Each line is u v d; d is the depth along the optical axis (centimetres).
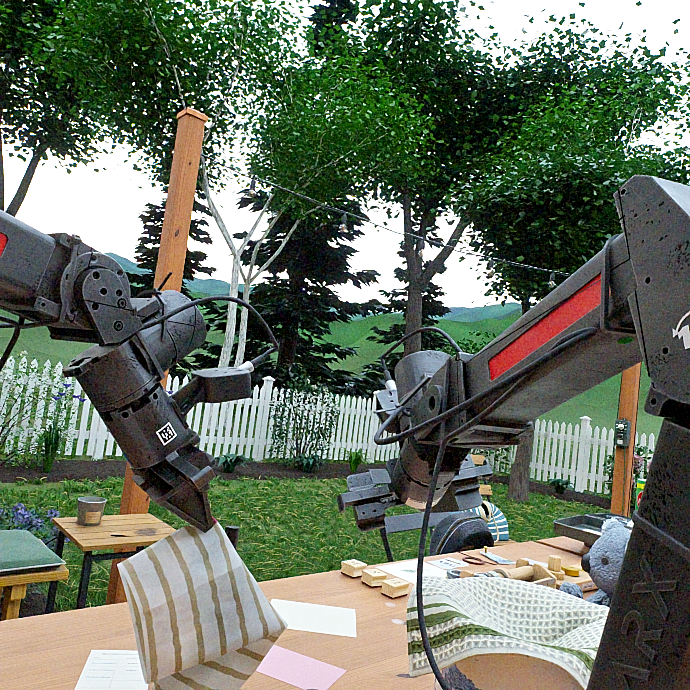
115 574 237.8
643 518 25.7
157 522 215.6
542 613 66.8
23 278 39.3
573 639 60.5
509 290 705.6
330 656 76.9
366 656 78.2
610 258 30.1
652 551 25.0
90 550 178.8
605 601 95.2
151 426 48.1
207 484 45.5
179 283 250.4
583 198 595.0
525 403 39.3
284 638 80.6
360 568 111.3
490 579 71.2
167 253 246.5
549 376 35.1
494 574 105.4
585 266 32.0
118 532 196.6
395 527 200.5
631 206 26.9
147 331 48.4
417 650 59.8
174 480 47.4
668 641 23.6
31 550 175.6
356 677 72.1
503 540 287.1
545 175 651.9
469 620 57.3
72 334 46.1
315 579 107.1
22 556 169.6
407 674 74.5
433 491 42.5
